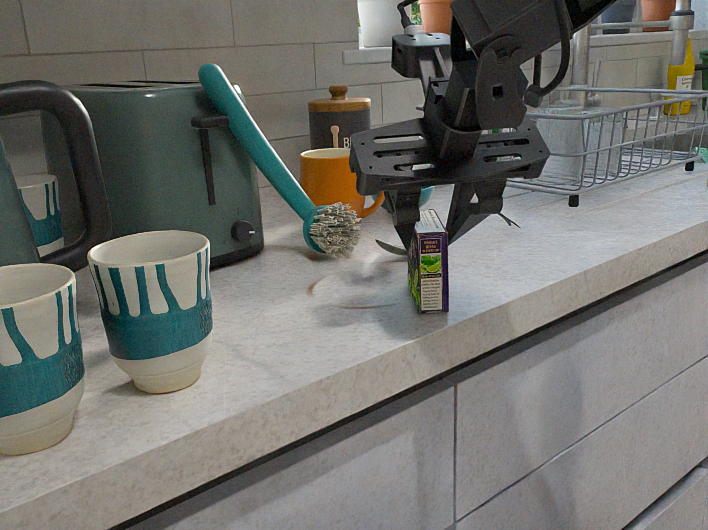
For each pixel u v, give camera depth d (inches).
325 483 21.37
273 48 43.38
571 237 31.37
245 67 42.41
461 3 17.12
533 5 15.88
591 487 33.23
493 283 26.01
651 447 36.77
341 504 22.05
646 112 74.36
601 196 38.81
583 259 28.29
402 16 22.92
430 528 25.46
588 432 31.83
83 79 36.48
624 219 33.94
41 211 28.26
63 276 16.97
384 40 52.84
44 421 15.92
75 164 22.39
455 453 25.58
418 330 22.12
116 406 18.22
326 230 29.24
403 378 21.47
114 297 17.50
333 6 45.59
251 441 18.11
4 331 14.74
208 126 26.03
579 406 30.75
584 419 31.31
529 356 27.26
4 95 20.72
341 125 41.37
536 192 41.03
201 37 40.17
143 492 16.33
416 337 21.61
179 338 18.04
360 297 25.17
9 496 14.73
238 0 41.16
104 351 21.58
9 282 17.25
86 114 22.19
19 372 15.17
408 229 22.13
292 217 37.11
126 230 27.13
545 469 30.00
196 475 17.21
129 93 25.73
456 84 18.43
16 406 15.38
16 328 14.82
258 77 43.14
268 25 42.81
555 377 28.88
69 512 15.24
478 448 26.35
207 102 27.19
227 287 26.80
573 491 32.12
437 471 24.98
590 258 28.38
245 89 42.73
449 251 30.10
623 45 68.69
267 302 25.07
